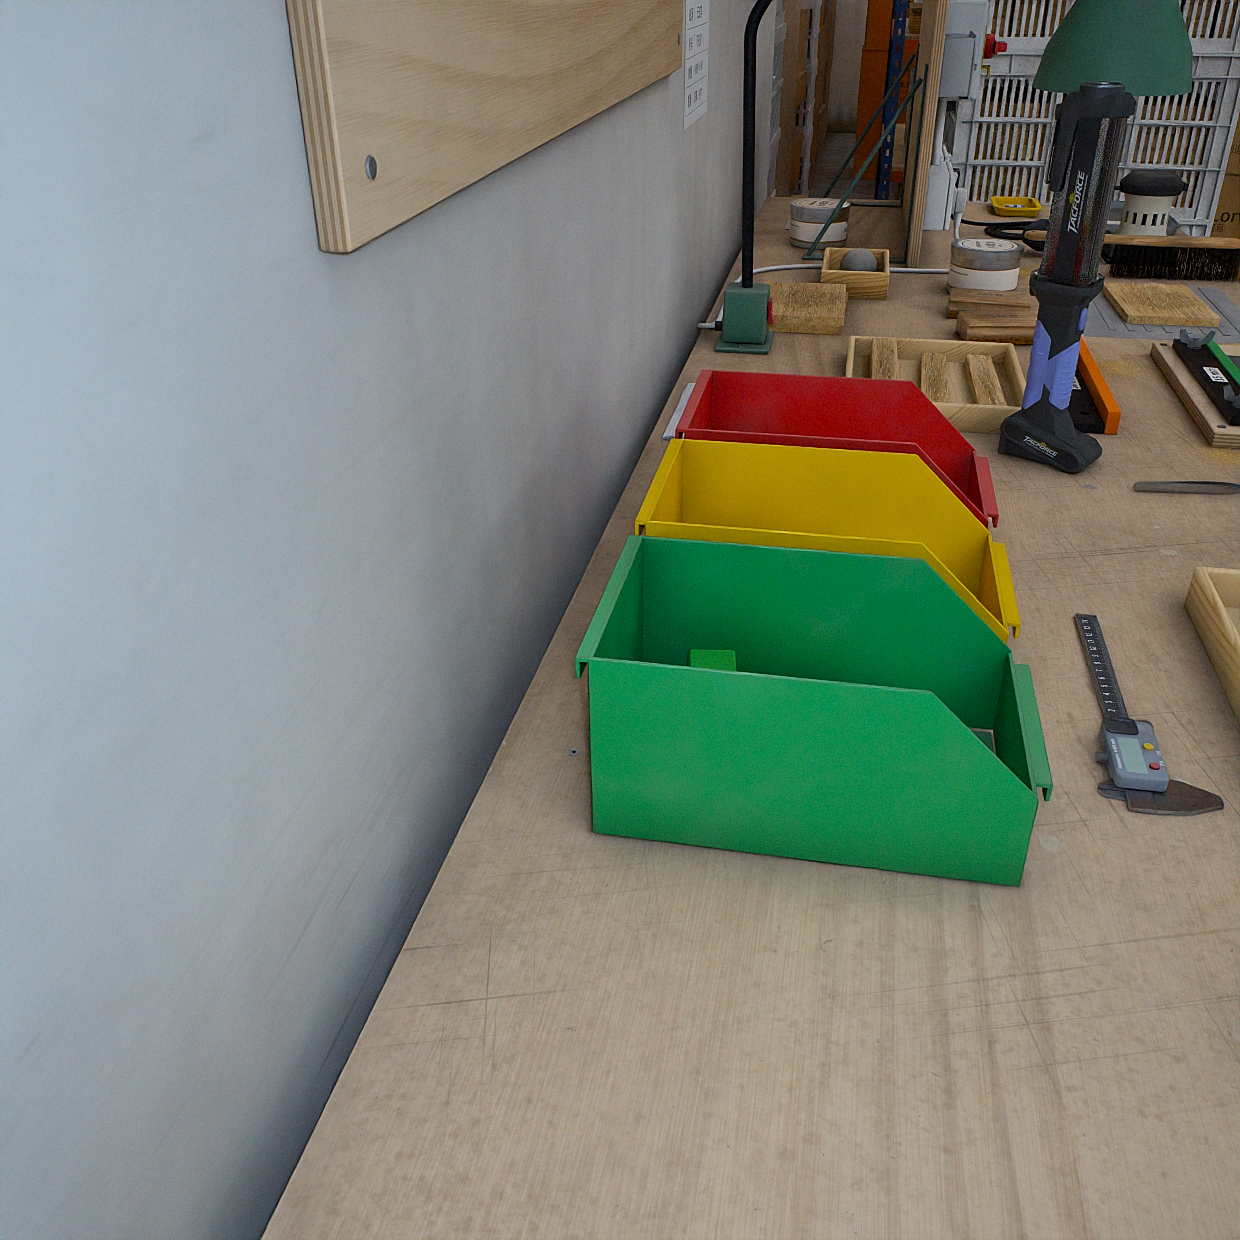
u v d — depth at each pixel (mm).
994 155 2600
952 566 873
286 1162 531
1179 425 1224
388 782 617
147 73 355
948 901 614
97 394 346
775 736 599
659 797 636
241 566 441
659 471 814
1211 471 1115
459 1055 531
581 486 1018
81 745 354
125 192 350
